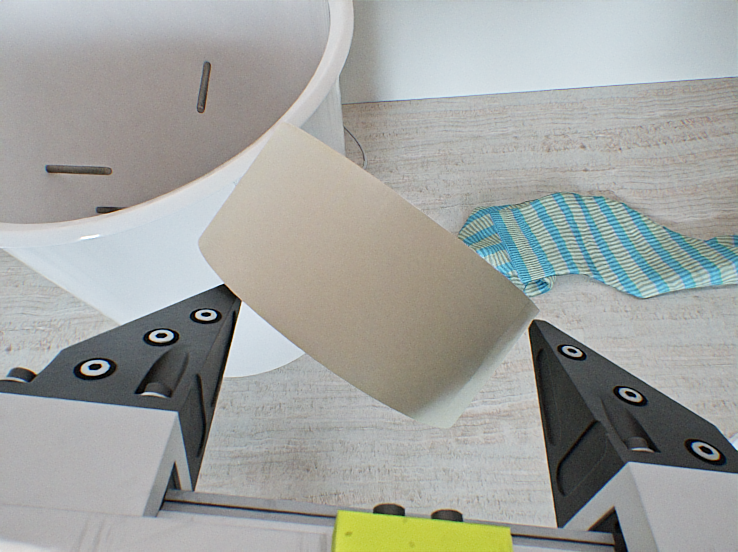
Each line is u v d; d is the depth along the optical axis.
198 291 0.325
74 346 0.123
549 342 0.159
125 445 0.099
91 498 0.092
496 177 0.560
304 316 0.147
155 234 0.267
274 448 0.442
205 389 0.130
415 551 0.083
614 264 0.487
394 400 0.154
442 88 0.617
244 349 0.419
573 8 0.529
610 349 0.452
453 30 0.554
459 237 0.506
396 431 0.438
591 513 0.124
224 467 0.439
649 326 0.458
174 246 0.280
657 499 0.107
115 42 0.429
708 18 0.534
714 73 0.589
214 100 0.492
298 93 0.454
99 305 0.345
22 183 0.397
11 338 0.527
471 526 0.087
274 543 0.090
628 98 0.594
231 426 0.456
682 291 0.471
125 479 0.095
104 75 0.440
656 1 0.521
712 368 0.435
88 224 0.237
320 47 0.378
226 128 0.518
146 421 0.103
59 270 0.294
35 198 0.407
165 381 0.122
